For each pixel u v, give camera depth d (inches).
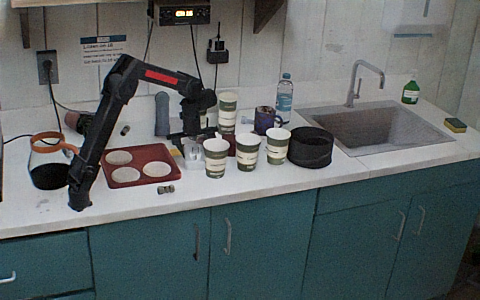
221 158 63.48
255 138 67.34
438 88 102.31
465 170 79.23
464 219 85.13
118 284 62.42
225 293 70.23
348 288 80.54
